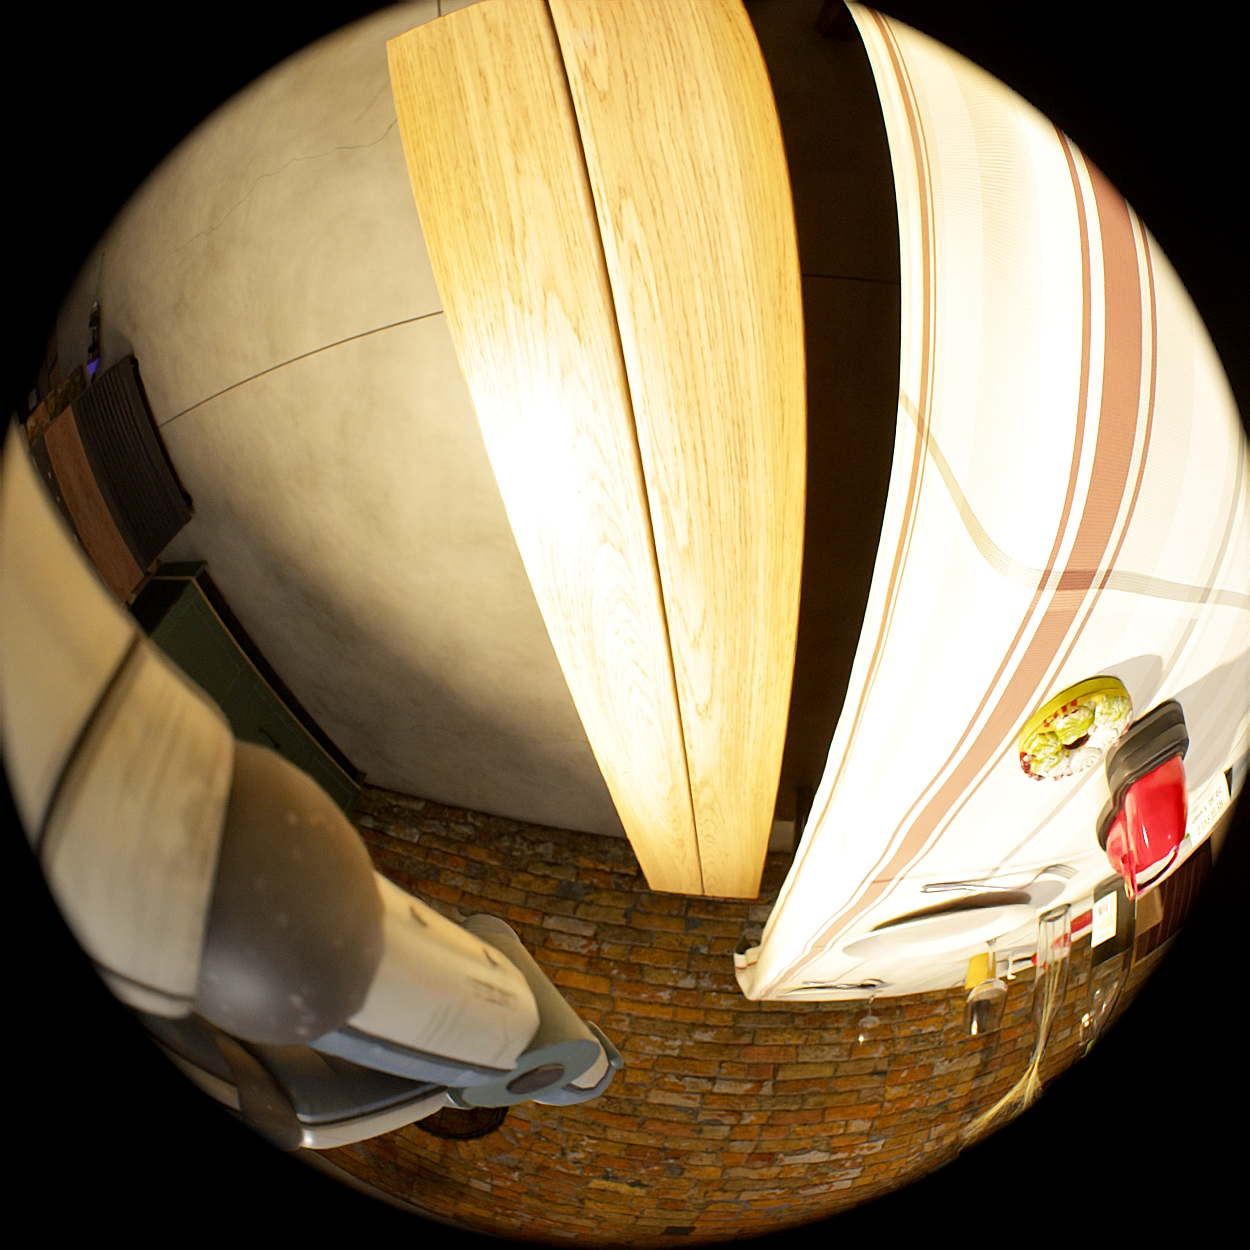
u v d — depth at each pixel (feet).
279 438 3.723
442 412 3.348
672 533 1.853
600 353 1.447
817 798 2.093
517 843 7.811
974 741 0.750
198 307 2.808
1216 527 0.343
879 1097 3.914
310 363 3.181
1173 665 0.535
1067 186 0.194
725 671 2.295
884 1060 4.387
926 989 3.717
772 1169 3.329
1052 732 0.649
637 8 0.600
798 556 1.804
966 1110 3.132
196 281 2.615
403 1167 3.335
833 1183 2.729
